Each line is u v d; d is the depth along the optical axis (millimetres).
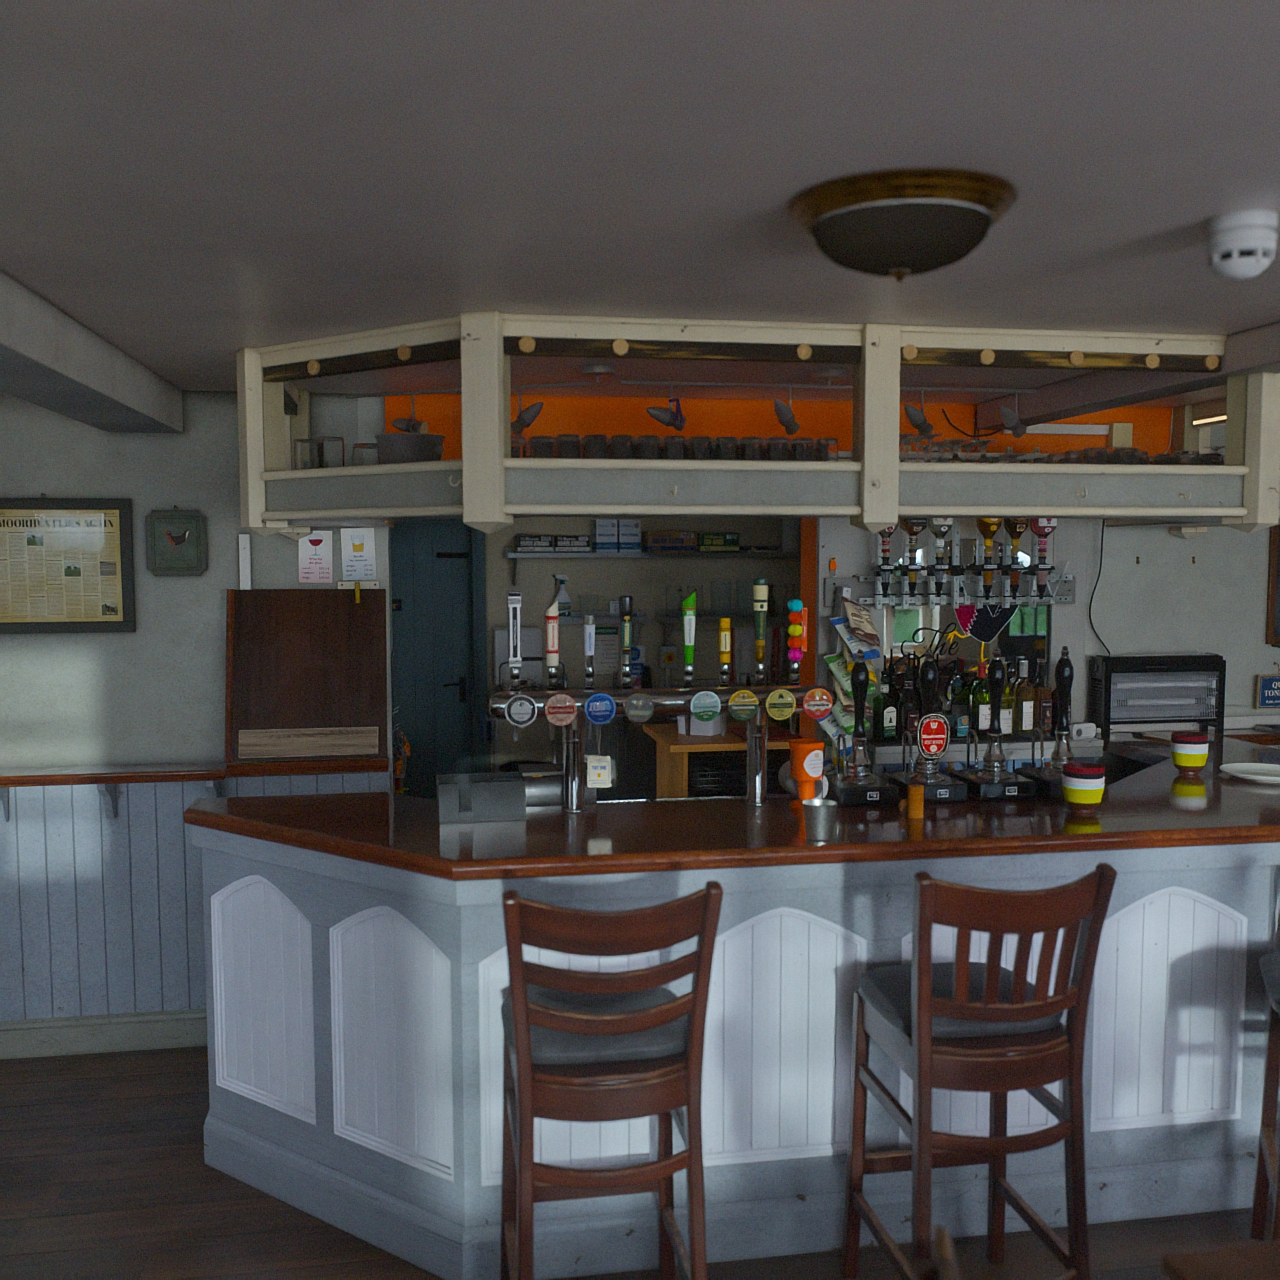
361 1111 3278
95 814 4420
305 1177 3380
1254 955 3364
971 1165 3267
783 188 1964
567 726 3462
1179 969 3348
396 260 2439
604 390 4396
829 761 4688
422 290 2718
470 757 7743
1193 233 2248
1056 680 3747
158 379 3979
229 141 1733
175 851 4477
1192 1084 3382
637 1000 2786
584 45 1409
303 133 1701
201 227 2189
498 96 1565
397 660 7621
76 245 2314
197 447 4394
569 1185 2490
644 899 3058
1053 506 3272
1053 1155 3306
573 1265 3081
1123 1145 3340
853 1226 3056
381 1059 3217
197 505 4409
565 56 1440
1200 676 4916
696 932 2489
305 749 4323
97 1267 3131
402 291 2728
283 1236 3271
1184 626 5041
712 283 2655
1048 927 2552
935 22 1350
